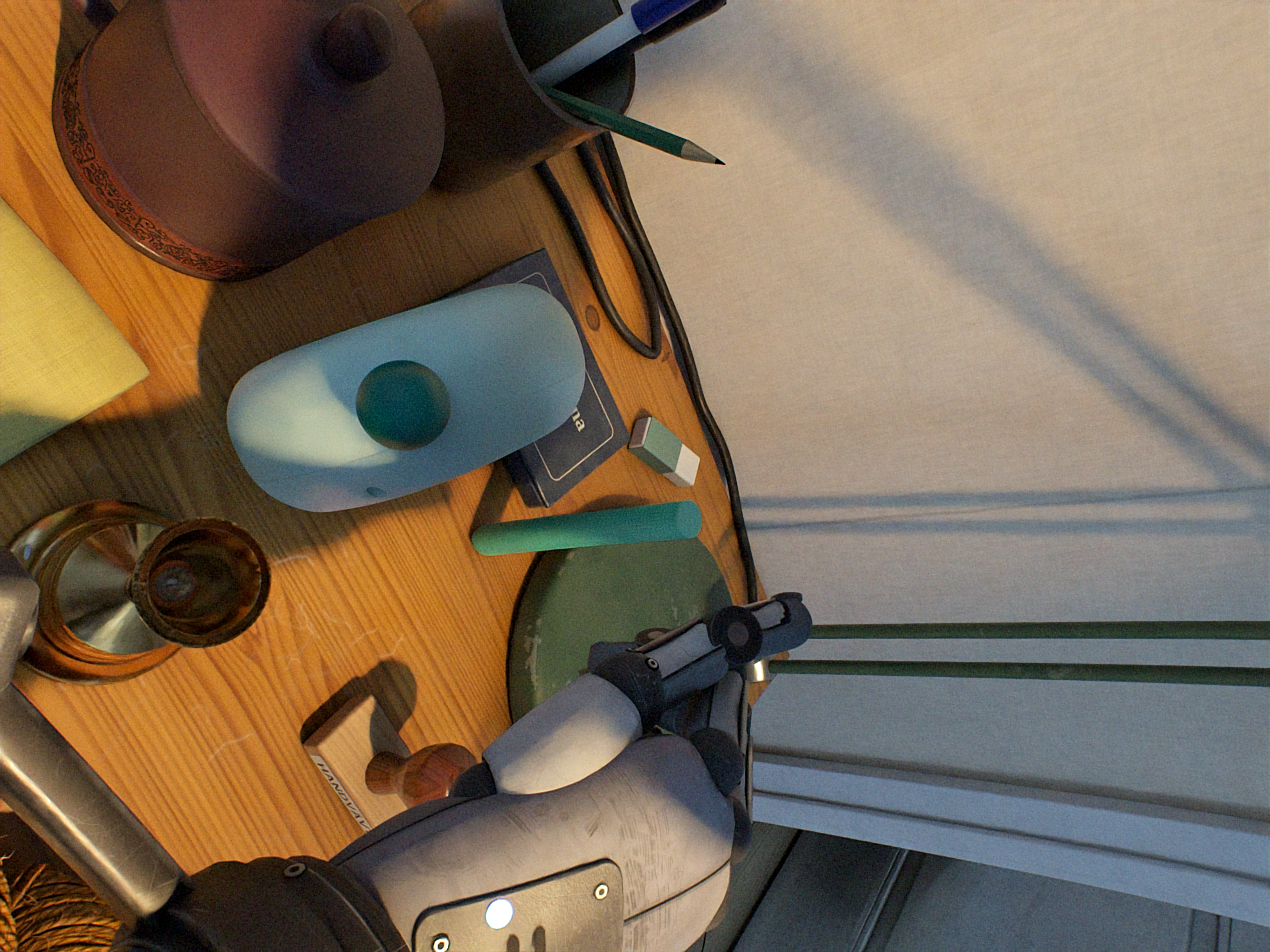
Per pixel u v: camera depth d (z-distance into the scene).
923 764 0.609
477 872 0.169
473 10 0.355
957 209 0.439
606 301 0.502
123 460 0.317
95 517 0.302
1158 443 0.437
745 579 0.582
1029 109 0.406
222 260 0.326
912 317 0.475
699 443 0.562
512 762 0.184
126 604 0.288
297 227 0.299
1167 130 0.383
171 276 0.336
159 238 0.317
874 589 0.566
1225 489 0.431
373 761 0.354
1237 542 0.438
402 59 0.303
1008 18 0.396
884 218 0.460
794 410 0.540
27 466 0.298
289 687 0.351
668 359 0.547
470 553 0.420
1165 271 0.405
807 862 1.794
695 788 0.191
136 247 0.326
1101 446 0.452
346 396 0.274
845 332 0.499
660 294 0.545
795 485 0.564
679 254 0.537
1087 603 0.493
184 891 0.149
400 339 0.278
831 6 0.432
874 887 1.680
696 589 0.505
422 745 0.392
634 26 0.373
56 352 0.292
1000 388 0.466
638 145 0.521
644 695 0.201
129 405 0.321
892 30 0.422
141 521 0.306
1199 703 0.484
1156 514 0.452
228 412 0.312
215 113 0.260
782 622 0.224
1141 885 0.536
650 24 0.368
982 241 0.439
